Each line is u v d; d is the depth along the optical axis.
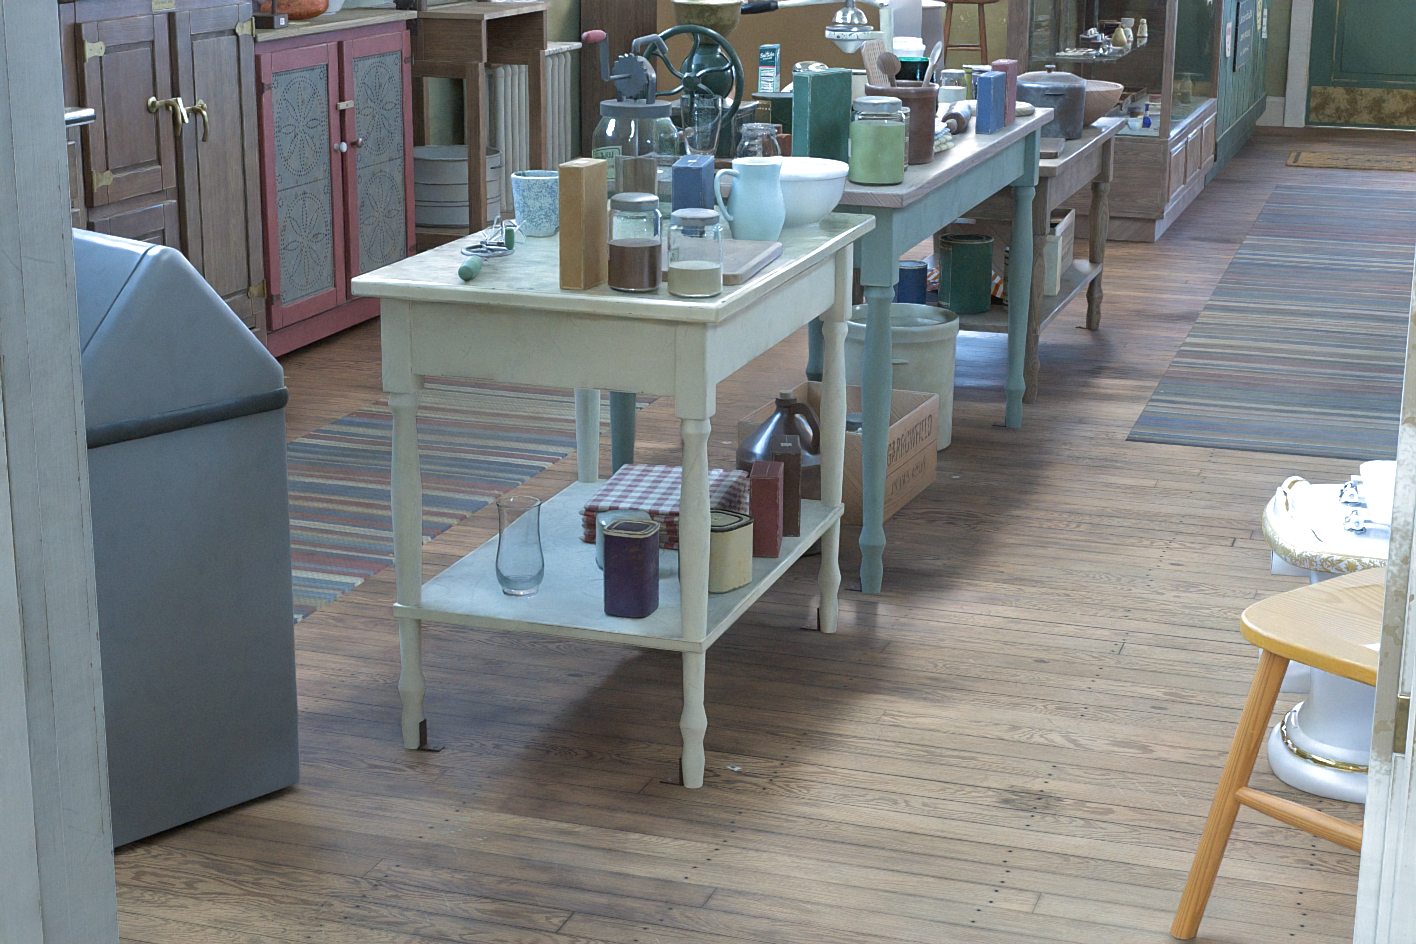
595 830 3.362
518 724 3.762
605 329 3.368
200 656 3.302
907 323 5.612
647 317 3.296
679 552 3.426
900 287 6.051
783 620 4.276
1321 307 7.199
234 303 5.824
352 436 5.543
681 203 3.736
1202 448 5.522
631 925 3.069
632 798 3.476
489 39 7.446
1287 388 6.120
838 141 4.336
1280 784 3.549
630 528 3.534
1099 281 6.825
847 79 4.324
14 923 1.396
